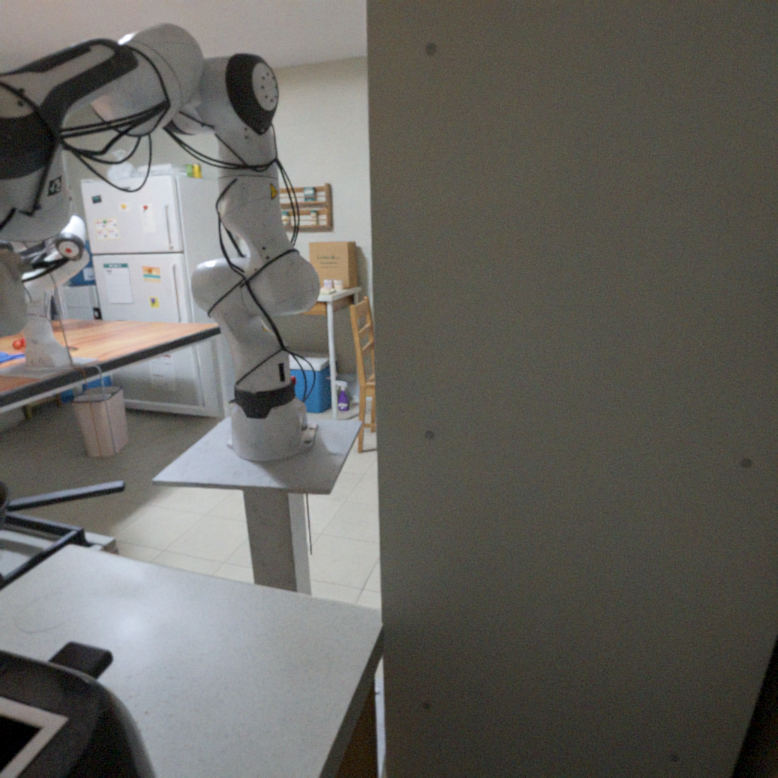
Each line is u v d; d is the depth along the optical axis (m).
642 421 0.396
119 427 3.208
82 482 2.807
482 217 0.386
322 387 3.777
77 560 0.634
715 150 0.331
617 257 0.368
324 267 3.674
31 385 1.926
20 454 3.179
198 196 3.488
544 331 0.398
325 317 4.029
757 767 0.476
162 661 0.481
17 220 0.537
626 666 0.464
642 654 0.455
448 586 0.492
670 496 0.407
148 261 3.434
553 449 0.423
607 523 0.429
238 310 0.952
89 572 0.611
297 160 3.726
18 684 0.237
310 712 0.428
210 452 1.055
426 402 0.443
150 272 3.455
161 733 0.408
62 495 0.704
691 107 0.328
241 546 2.218
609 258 0.369
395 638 0.530
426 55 0.364
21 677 0.241
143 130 0.679
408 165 0.390
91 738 0.212
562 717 0.501
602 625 0.458
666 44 0.321
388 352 0.439
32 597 0.566
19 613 0.541
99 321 3.345
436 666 0.526
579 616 0.462
